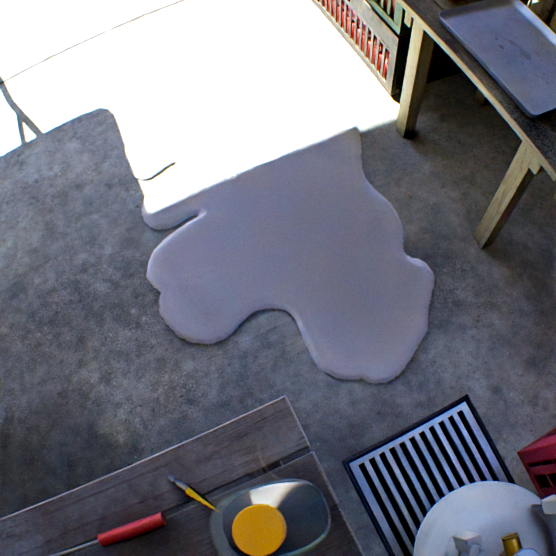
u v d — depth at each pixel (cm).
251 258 117.9
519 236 117.9
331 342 109.8
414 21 97.4
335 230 119.6
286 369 109.3
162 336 113.7
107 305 117.3
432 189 123.9
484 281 114.1
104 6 161.1
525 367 106.1
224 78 141.8
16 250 124.7
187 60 145.9
